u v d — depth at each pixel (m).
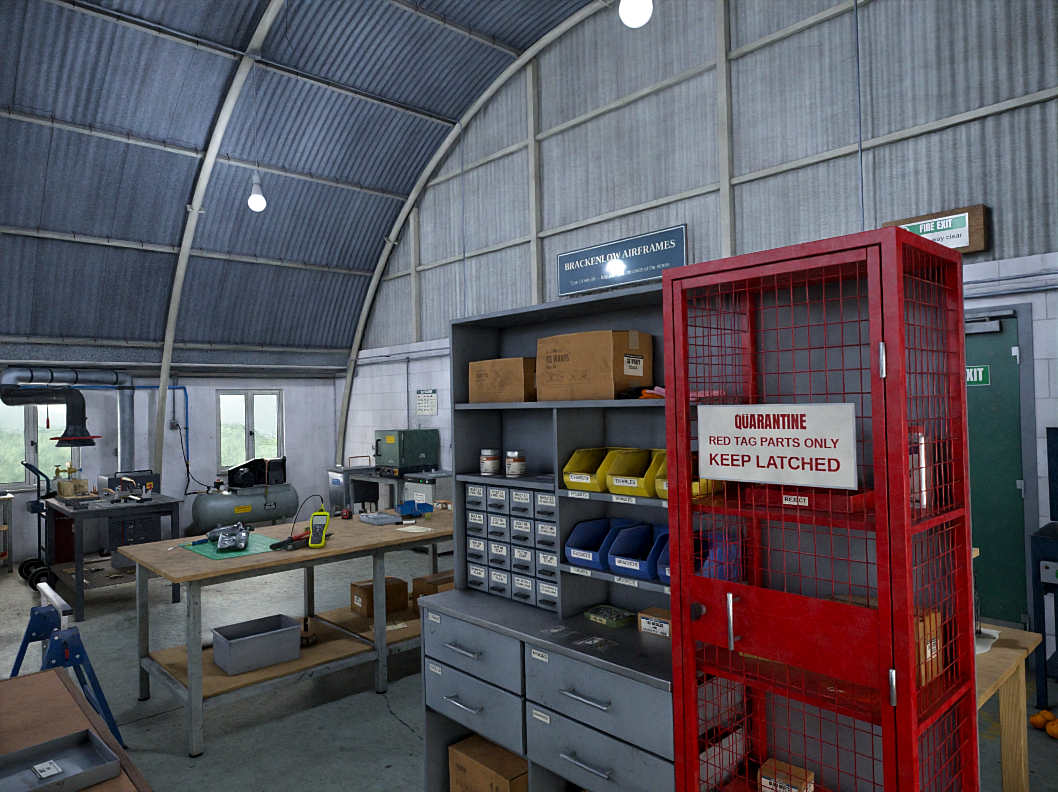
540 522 2.430
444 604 2.518
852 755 1.855
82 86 6.119
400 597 4.672
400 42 6.770
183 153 6.937
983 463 4.233
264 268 8.446
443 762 2.646
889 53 4.718
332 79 6.979
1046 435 3.944
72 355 7.607
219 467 9.173
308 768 3.147
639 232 6.275
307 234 8.462
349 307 9.457
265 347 8.925
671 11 6.005
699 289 2.012
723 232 5.545
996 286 4.176
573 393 2.279
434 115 7.795
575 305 2.284
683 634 1.758
